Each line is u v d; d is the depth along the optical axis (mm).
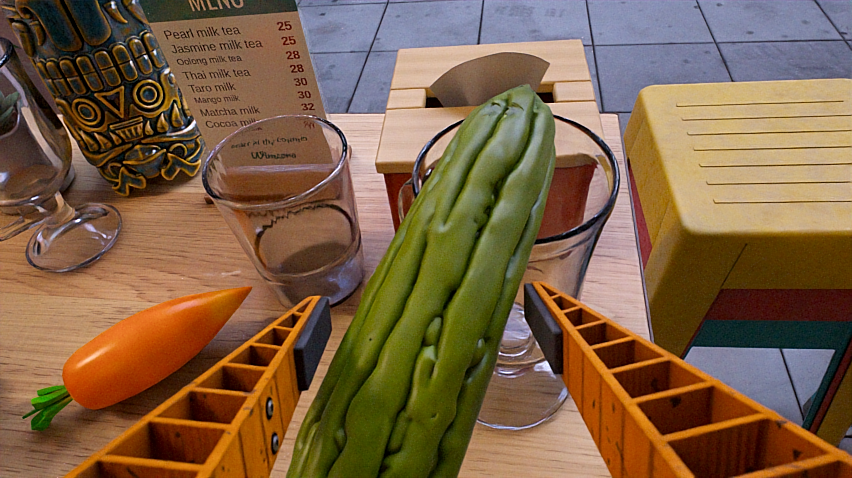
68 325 369
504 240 133
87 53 386
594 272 355
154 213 437
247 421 80
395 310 123
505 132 145
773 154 634
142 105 416
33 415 325
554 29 2020
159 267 397
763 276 593
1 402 333
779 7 1973
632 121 764
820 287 597
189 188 454
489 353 127
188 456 80
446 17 2168
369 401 113
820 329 656
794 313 634
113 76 396
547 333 114
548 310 120
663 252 624
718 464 69
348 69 1973
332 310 356
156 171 442
